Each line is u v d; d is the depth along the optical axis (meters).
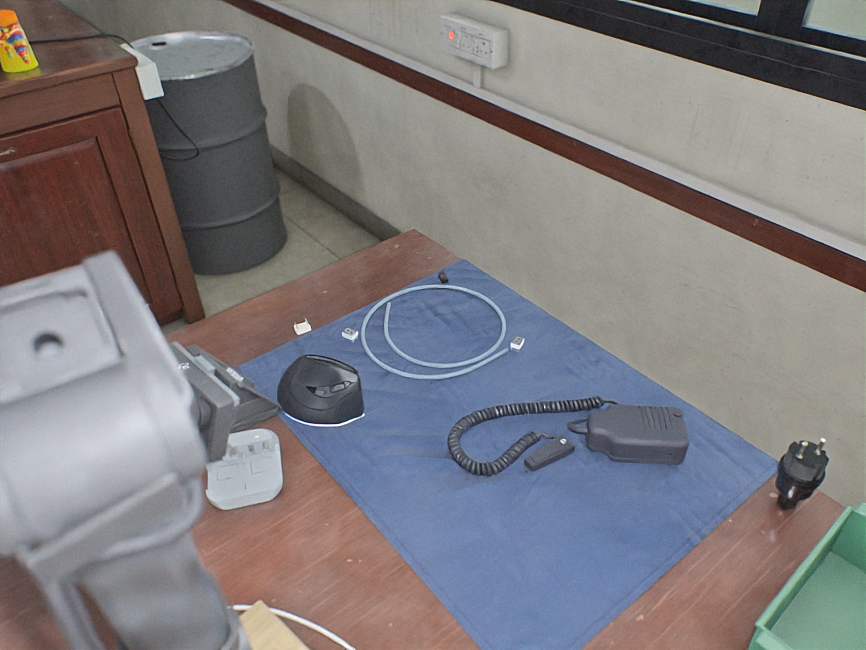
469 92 2.039
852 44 1.287
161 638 0.414
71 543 0.298
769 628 0.635
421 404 0.884
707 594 0.682
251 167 2.521
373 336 0.988
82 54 1.928
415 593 0.690
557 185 1.935
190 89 2.258
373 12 2.271
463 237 2.389
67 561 0.303
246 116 2.426
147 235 2.185
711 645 0.645
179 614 0.408
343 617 0.673
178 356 0.688
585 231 1.923
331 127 2.794
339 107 2.682
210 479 0.792
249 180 2.535
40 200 1.945
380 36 2.293
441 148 2.281
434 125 2.261
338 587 0.697
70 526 0.306
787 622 0.656
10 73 1.825
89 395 0.305
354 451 0.828
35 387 0.338
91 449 0.296
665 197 1.655
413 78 2.226
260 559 0.723
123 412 0.303
